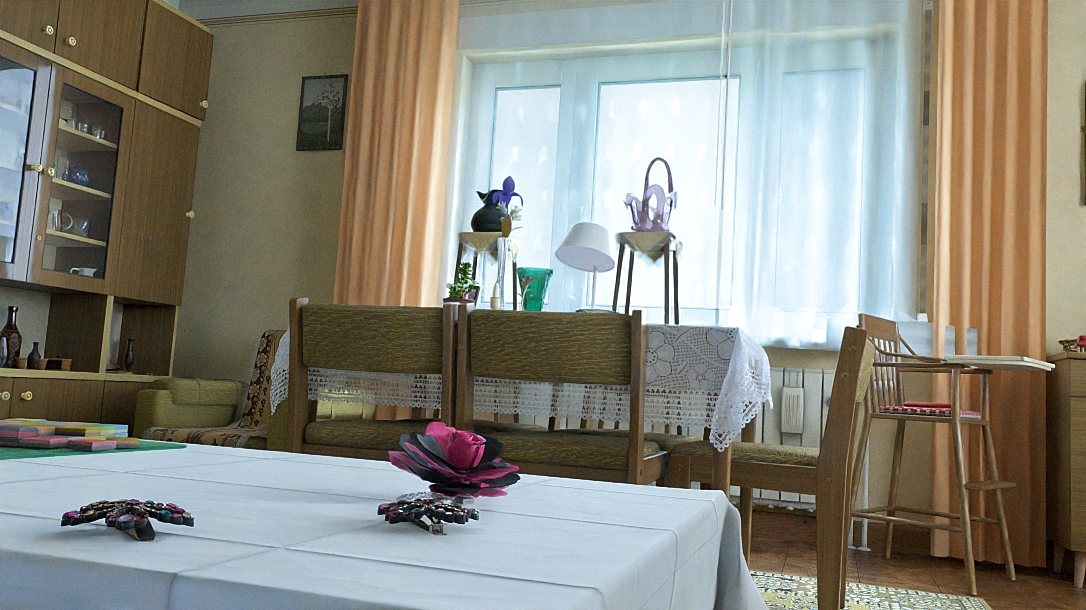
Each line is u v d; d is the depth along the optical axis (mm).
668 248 3755
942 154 3680
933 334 3626
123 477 741
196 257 5012
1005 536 3253
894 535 3730
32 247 3645
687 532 669
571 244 2819
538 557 494
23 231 3603
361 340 2250
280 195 4887
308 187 4838
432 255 4343
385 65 4551
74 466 799
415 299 4381
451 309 2194
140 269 4208
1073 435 3194
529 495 784
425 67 4477
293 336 2334
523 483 882
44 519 523
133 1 4129
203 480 752
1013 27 3671
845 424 2203
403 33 4588
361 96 4585
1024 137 3610
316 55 4920
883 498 3774
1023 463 3470
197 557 441
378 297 4451
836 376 2223
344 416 3971
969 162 3675
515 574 445
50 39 3704
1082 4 3760
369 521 585
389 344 2231
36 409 3684
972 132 3696
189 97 4471
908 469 3757
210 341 4918
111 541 469
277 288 4824
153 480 732
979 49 3707
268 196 4911
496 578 433
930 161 3871
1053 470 3419
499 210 4111
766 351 3991
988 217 3628
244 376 4824
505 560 480
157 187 4299
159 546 463
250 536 506
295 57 4962
